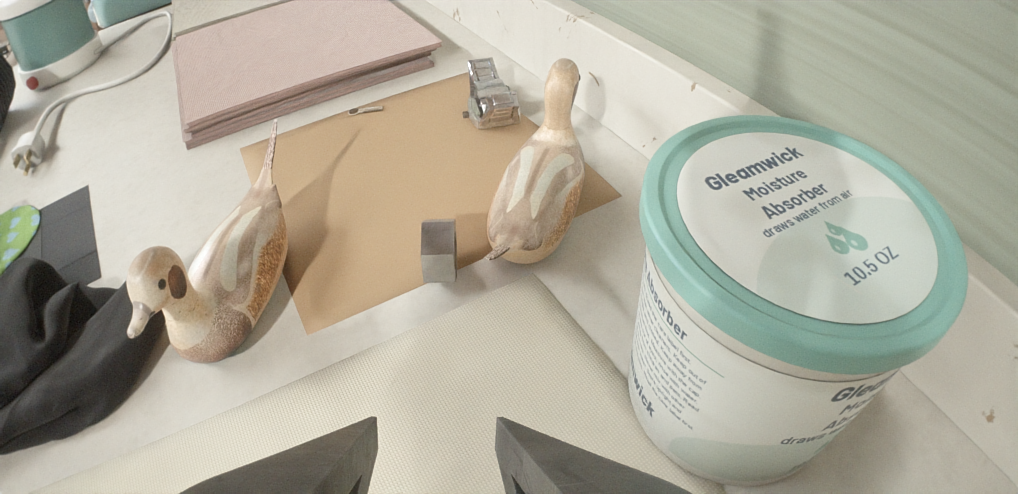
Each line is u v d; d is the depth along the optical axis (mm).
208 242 268
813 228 160
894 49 210
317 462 96
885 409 217
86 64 563
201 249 267
